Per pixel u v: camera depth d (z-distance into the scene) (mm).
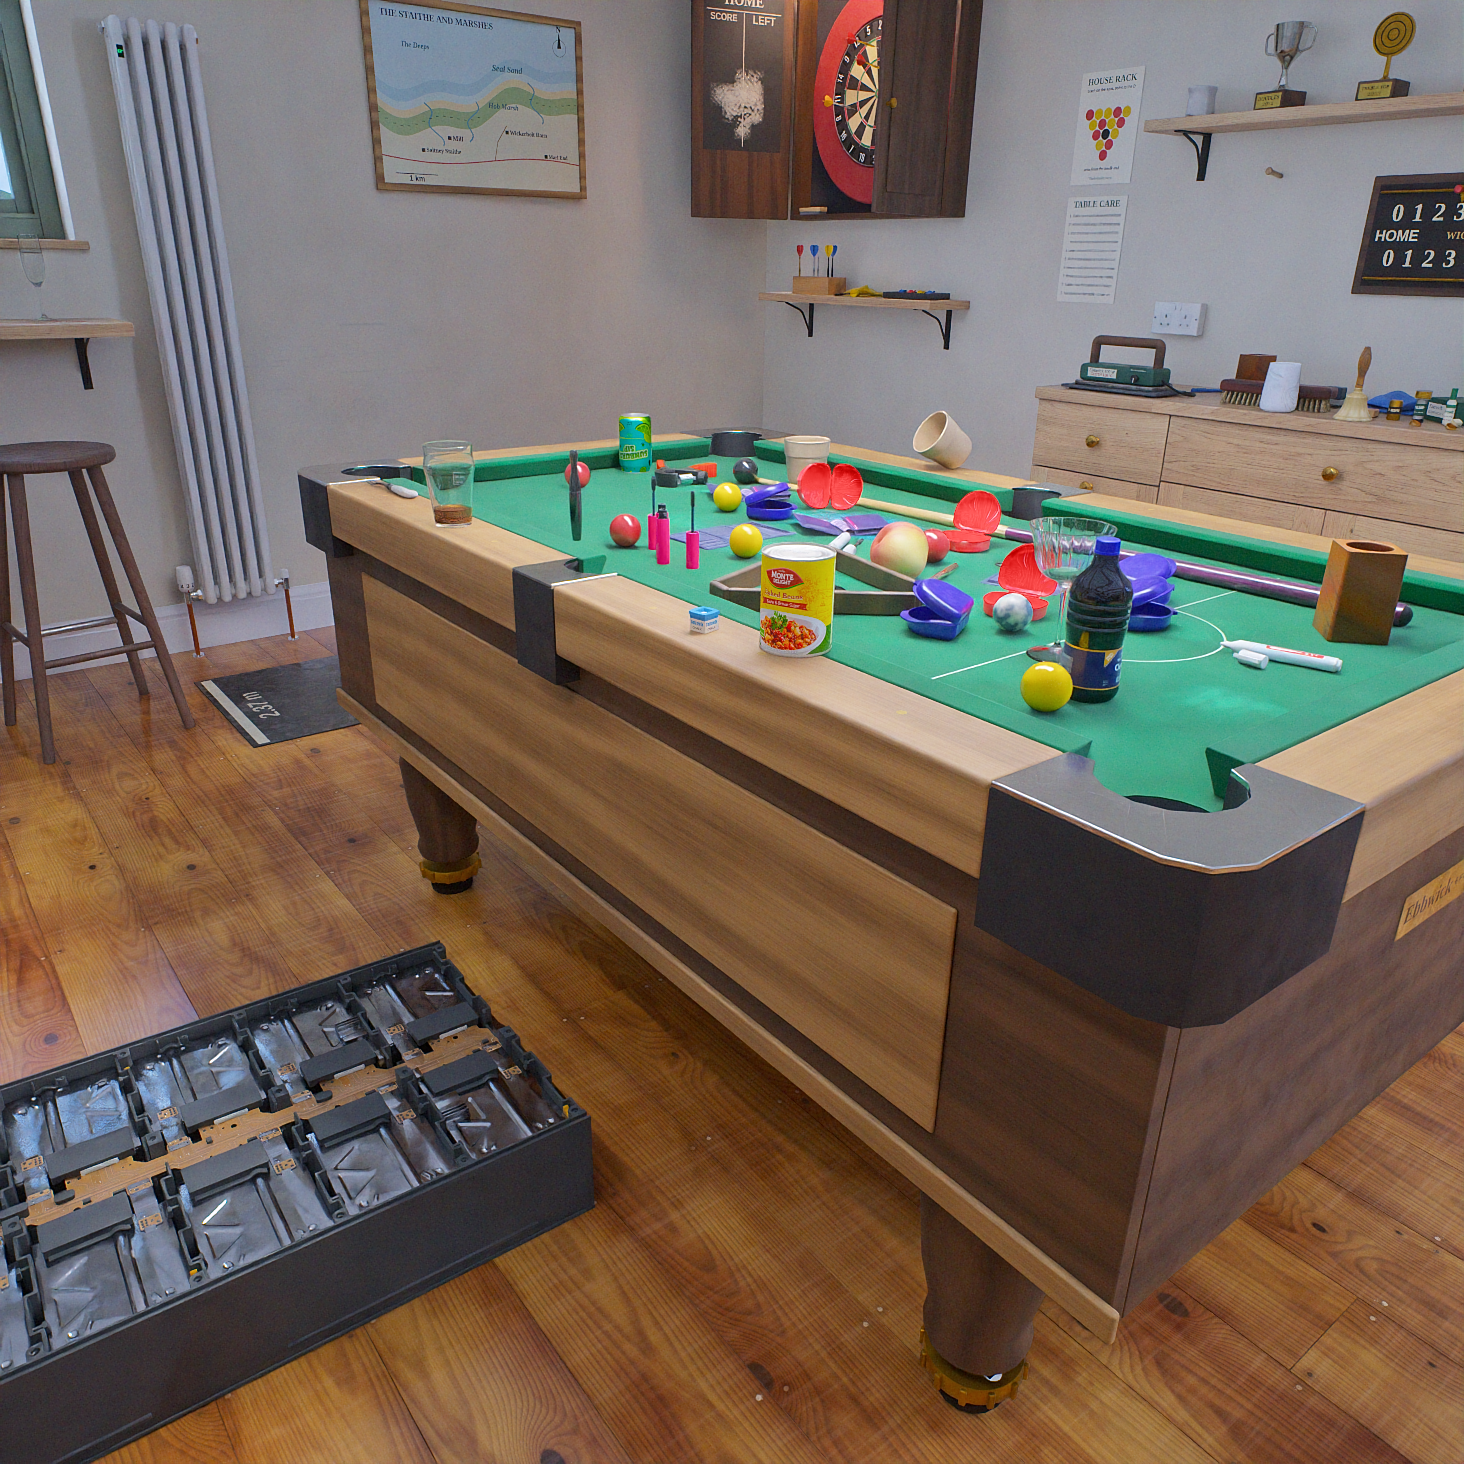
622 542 1726
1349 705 1048
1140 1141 889
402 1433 1251
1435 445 2424
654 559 1678
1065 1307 985
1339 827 834
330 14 3373
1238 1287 1444
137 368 3357
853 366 4337
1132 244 3327
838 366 4401
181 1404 1260
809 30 4066
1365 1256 1492
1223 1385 1318
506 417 4119
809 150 4226
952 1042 1040
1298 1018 1012
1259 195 3012
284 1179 1410
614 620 1286
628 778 1403
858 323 4266
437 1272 1419
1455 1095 1784
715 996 1346
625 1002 1978
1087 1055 913
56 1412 1173
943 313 3937
